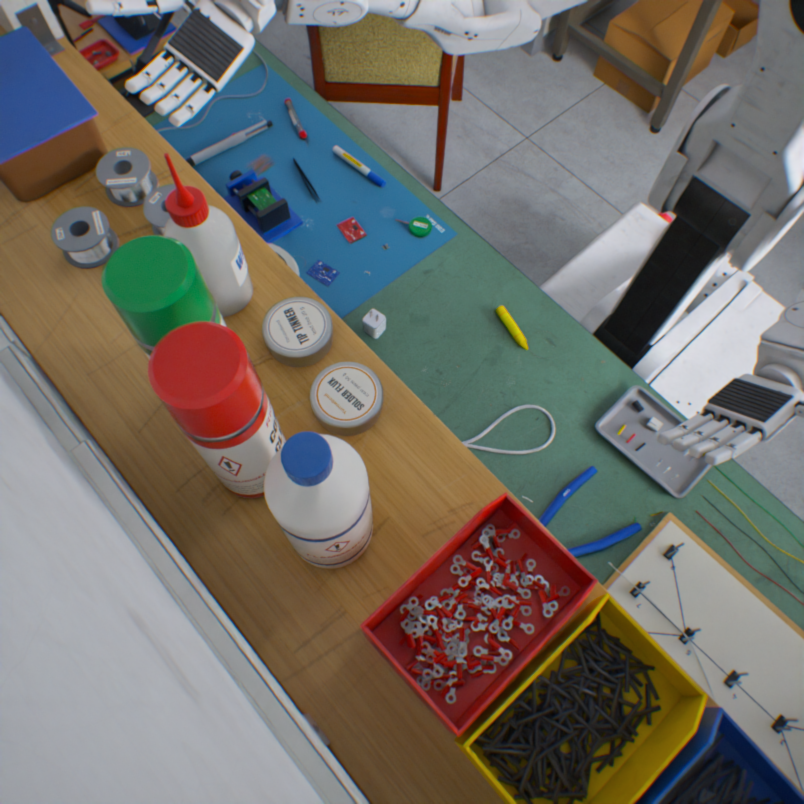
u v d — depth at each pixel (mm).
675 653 986
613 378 1178
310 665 556
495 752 518
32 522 267
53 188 744
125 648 257
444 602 564
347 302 1231
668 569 1035
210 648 417
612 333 1512
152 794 181
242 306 686
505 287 1250
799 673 977
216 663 400
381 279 1251
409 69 1908
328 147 1378
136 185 725
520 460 1116
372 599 577
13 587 199
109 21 1522
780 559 1056
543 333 1212
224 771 256
